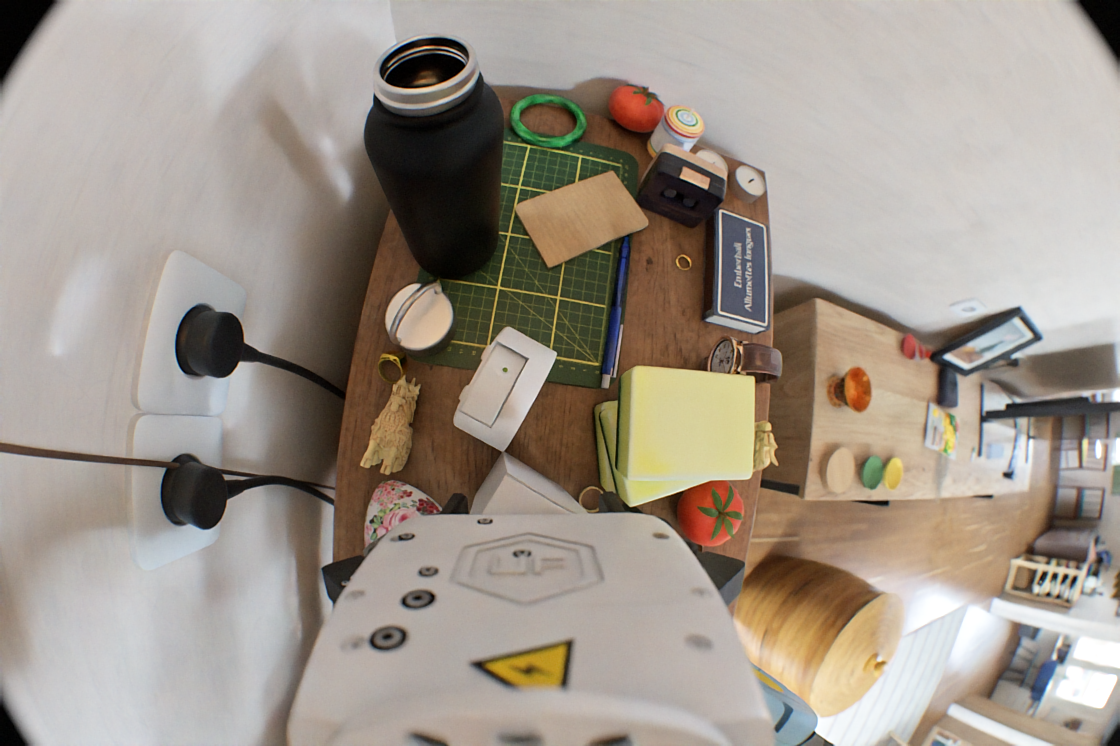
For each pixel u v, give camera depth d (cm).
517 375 24.0
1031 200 21.6
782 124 33.0
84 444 7.6
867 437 65.7
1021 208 24.2
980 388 77.9
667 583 8.8
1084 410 34.7
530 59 30.7
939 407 72.1
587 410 32.6
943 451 67.6
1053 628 86.4
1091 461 162.3
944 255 43.8
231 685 16.0
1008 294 43.4
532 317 32.0
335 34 17.8
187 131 9.9
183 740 8.7
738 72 27.8
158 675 9.2
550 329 32.2
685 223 34.8
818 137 32.9
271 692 21.3
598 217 33.0
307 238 26.0
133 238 9.1
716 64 27.6
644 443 23.6
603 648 6.3
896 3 12.3
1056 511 208.6
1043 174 16.6
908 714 136.3
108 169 6.1
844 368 65.5
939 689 144.7
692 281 35.1
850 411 65.1
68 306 6.1
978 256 39.1
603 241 32.7
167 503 12.5
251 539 22.4
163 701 8.7
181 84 7.9
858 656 68.0
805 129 32.5
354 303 39.3
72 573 5.6
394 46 12.0
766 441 28.1
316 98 19.8
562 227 32.5
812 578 93.0
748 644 97.6
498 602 7.8
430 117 13.6
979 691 165.7
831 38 19.6
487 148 16.7
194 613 14.3
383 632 6.4
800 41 21.4
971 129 19.8
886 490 66.3
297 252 25.0
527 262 32.3
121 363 9.8
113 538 8.8
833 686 67.9
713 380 24.7
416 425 30.1
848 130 29.9
